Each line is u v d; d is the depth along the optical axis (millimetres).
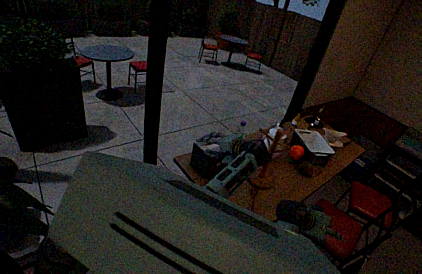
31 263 1288
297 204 637
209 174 1197
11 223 552
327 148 1537
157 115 1283
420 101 2586
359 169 3009
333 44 2025
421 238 2548
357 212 1685
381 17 2373
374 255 2241
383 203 1770
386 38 2698
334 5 1796
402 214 2692
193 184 245
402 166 2569
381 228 1278
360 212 1672
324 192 2918
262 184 1230
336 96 2823
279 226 224
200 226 127
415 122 2676
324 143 1572
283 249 132
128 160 194
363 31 2278
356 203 1716
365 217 1671
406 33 2529
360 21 2108
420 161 2654
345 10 1824
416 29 2451
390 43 2679
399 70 2679
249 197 1162
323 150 1573
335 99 2859
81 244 138
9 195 412
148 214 134
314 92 2338
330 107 2902
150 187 139
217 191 677
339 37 2022
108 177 143
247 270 118
